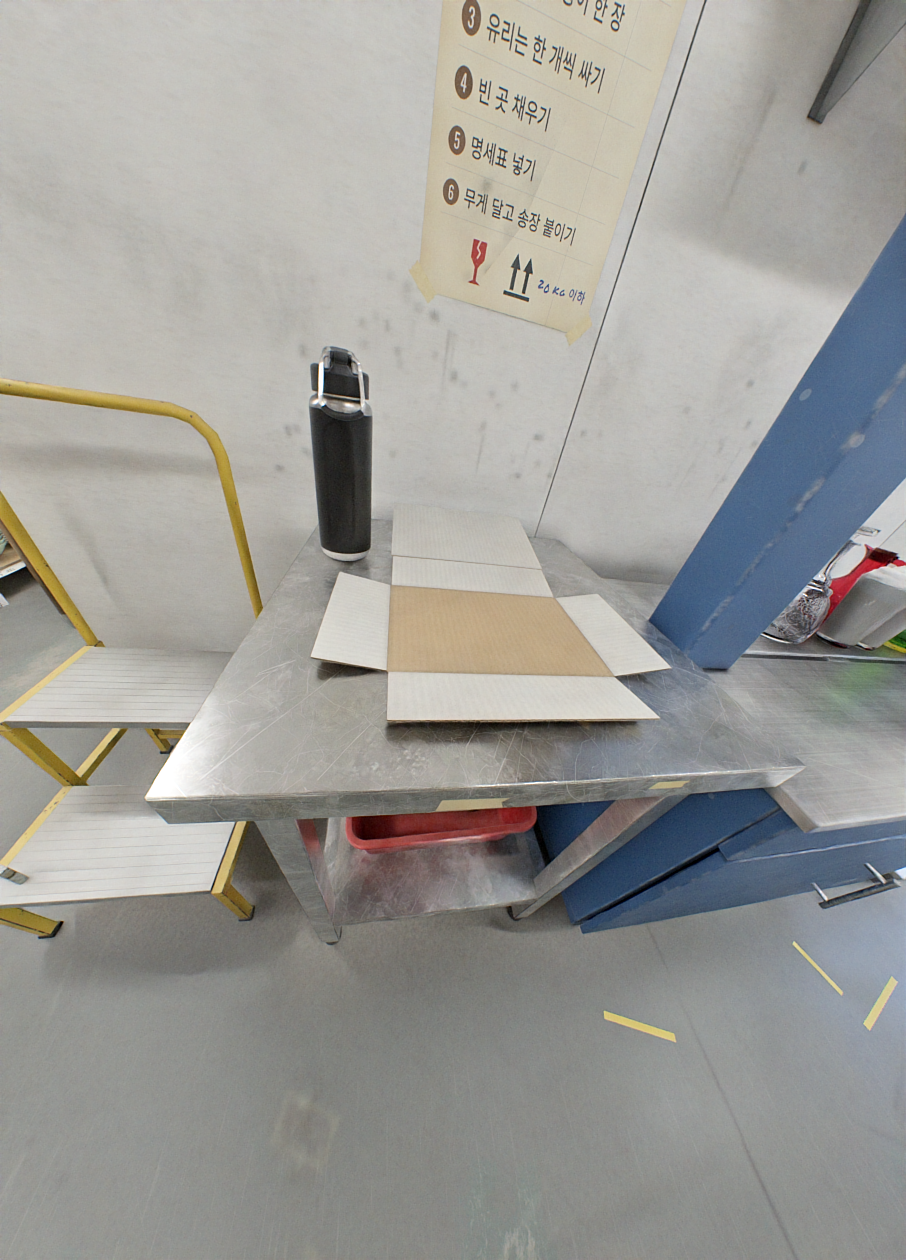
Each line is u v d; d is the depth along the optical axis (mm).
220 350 496
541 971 712
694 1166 531
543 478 683
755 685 497
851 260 513
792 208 468
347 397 367
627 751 276
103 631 780
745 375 603
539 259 475
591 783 250
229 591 757
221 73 348
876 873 585
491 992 673
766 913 871
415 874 652
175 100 355
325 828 886
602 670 362
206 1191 453
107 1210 429
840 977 775
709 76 387
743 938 816
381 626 362
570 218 452
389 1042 597
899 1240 496
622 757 270
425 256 460
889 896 954
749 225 475
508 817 742
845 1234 495
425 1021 626
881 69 395
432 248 455
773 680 518
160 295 450
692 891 508
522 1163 512
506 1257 447
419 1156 504
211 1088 525
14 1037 530
